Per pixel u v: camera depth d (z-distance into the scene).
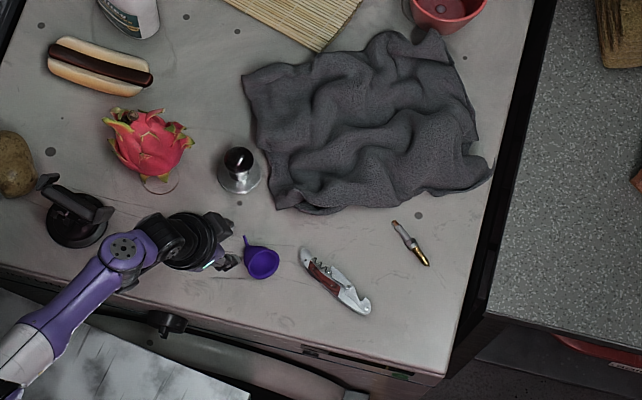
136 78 1.893
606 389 2.505
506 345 2.538
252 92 1.907
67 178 1.883
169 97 1.933
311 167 1.848
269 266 1.821
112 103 1.929
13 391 1.355
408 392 2.024
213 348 1.974
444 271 1.831
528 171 1.972
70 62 1.910
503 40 1.972
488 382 2.718
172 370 1.792
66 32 1.974
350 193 1.806
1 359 1.369
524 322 1.888
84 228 1.827
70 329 1.411
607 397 2.707
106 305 1.970
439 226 1.857
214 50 1.963
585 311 1.889
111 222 1.857
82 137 1.908
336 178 1.853
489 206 2.665
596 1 2.070
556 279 1.907
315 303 1.813
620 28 1.955
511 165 2.683
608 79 2.032
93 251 1.840
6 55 1.959
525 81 2.679
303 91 1.924
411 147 1.827
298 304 1.812
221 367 1.979
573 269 1.913
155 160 1.821
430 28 1.888
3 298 1.831
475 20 1.985
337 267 1.833
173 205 1.867
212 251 1.563
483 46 1.968
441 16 1.975
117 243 1.452
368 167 1.823
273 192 1.862
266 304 1.812
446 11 1.979
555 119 2.006
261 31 1.976
